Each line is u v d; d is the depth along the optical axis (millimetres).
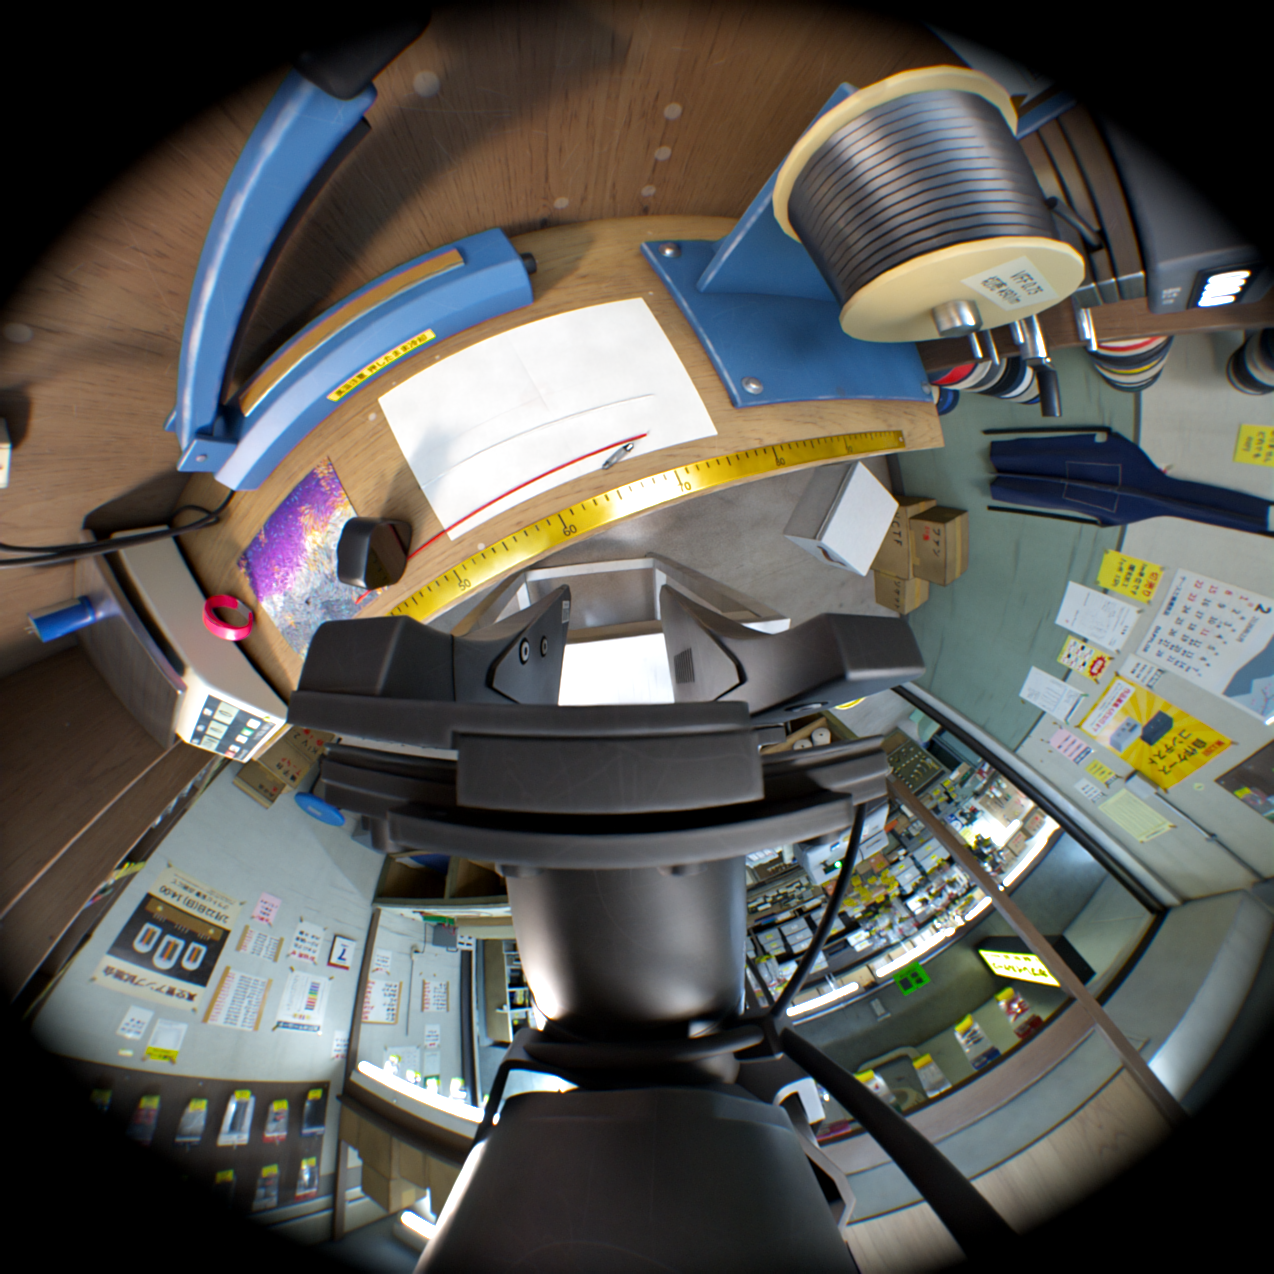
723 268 78
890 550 1055
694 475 215
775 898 1702
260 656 172
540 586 990
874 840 723
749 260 68
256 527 118
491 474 181
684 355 156
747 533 1053
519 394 152
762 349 149
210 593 113
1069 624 450
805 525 963
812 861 695
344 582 143
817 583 1233
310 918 397
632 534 973
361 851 930
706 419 191
